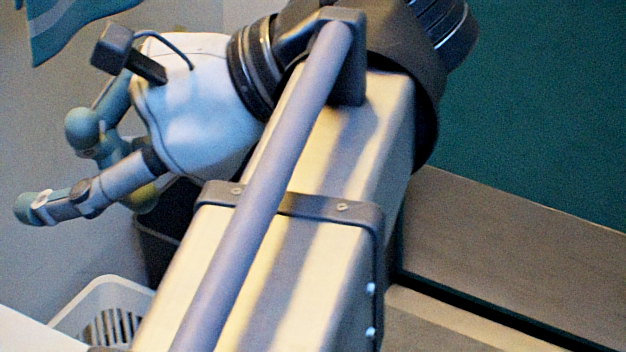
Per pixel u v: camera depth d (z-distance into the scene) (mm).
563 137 2216
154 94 800
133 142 873
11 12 1914
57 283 2215
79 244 2235
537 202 2319
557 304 2419
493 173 2337
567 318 2424
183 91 798
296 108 585
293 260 568
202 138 804
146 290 2225
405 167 692
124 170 815
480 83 2248
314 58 614
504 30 2164
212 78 799
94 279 2251
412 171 723
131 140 876
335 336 539
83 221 2225
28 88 2000
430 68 712
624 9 2025
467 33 772
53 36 1631
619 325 2367
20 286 2132
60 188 2144
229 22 2393
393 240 2526
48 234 2154
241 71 794
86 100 2130
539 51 2150
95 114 833
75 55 2071
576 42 2103
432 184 2425
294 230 583
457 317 2514
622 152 2169
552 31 2116
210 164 813
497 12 2153
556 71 2153
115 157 860
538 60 2160
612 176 2205
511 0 2126
